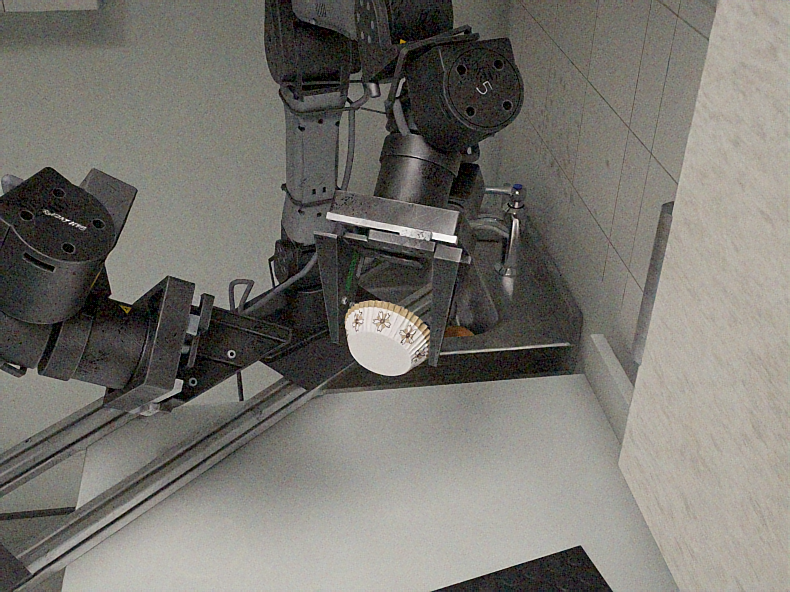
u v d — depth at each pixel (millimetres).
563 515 967
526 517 963
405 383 1291
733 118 249
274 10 885
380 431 1068
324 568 904
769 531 245
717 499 273
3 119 1505
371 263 1323
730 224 255
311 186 1014
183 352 590
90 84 1493
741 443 257
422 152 677
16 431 1866
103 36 1454
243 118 1564
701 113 267
